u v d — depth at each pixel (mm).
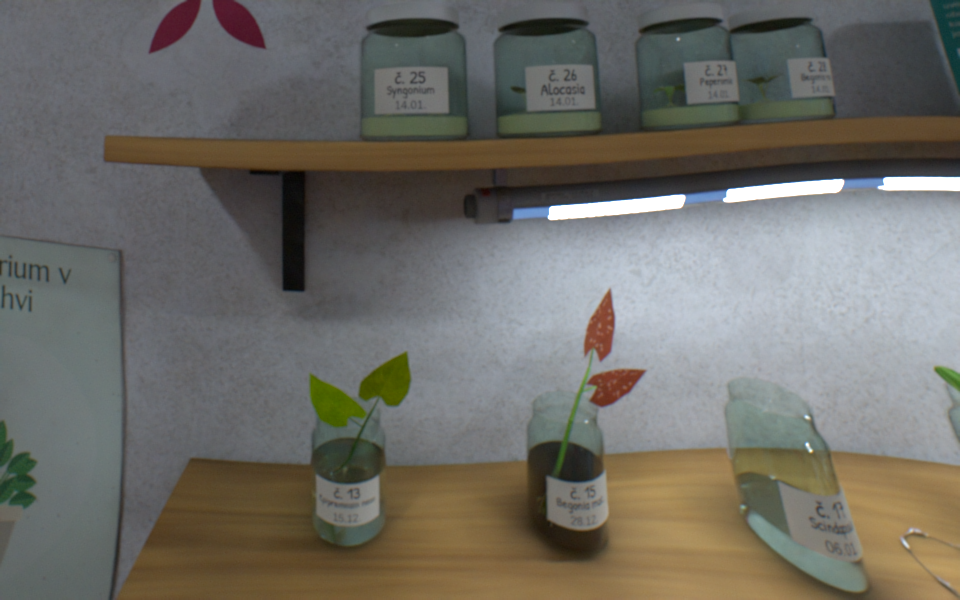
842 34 562
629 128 542
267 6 576
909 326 487
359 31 569
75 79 559
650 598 318
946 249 504
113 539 444
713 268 505
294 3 576
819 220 513
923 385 475
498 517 383
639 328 493
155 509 455
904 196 517
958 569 361
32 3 580
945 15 487
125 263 514
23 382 477
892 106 541
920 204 515
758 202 519
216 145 354
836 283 497
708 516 379
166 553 347
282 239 511
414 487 425
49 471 458
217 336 498
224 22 572
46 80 559
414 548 354
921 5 569
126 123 548
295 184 523
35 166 537
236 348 495
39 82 559
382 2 576
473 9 573
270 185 534
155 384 485
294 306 506
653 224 518
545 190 402
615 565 338
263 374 489
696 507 388
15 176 534
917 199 516
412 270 513
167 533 364
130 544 448
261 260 516
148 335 497
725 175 400
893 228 509
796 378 476
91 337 490
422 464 465
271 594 317
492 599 314
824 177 393
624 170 532
